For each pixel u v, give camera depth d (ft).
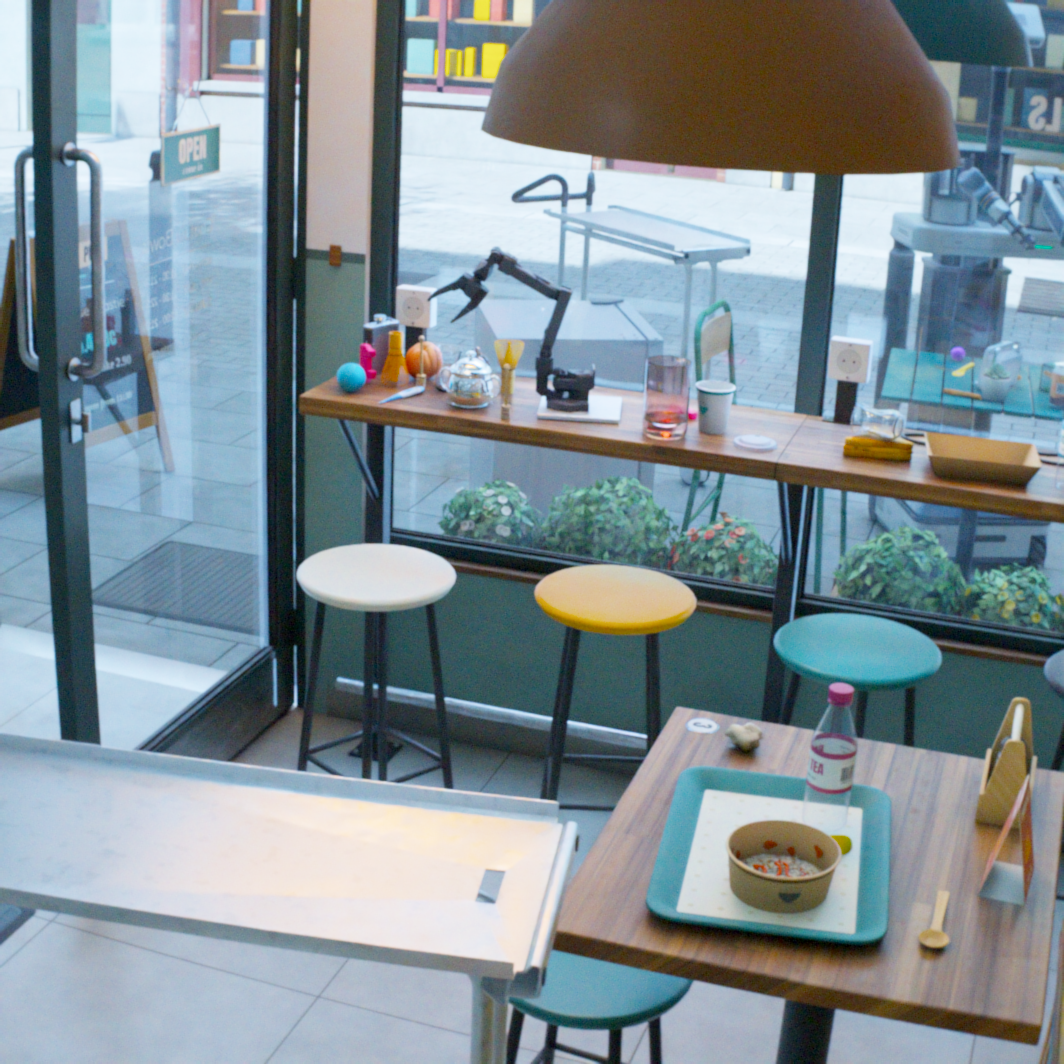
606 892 6.930
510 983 5.553
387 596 10.575
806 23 2.551
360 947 5.443
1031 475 10.136
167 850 6.036
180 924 5.528
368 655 10.732
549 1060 8.781
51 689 13.932
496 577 12.800
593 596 10.747
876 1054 9.711
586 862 7.153
